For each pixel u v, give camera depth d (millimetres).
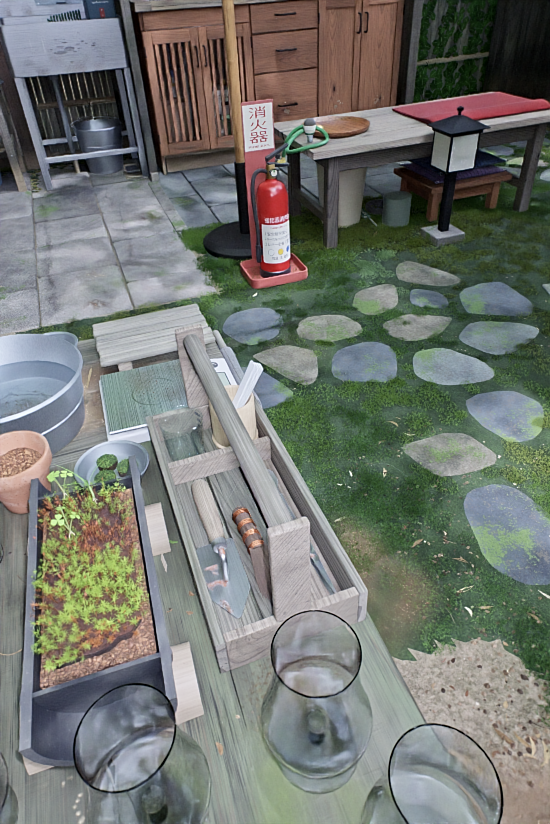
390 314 2089
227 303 2218
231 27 2160
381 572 1232
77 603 524
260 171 2121
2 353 971
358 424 1618
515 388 1713
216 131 3642
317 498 1406
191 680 527
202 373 671
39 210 3144
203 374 668
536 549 1261
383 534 1307
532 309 2068
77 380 874
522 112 2548
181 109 3368
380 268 2393
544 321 2001
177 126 3447
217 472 761
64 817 477
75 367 945
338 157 2337
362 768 492
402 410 1657
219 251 2543
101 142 3487
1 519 732
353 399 1708
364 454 1521
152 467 791
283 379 1801
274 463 771
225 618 595
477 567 1232
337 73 3541
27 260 2625
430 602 1170
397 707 529
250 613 598
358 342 1954
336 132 2452
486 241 2550
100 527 596
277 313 2136
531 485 1407
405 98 3679
